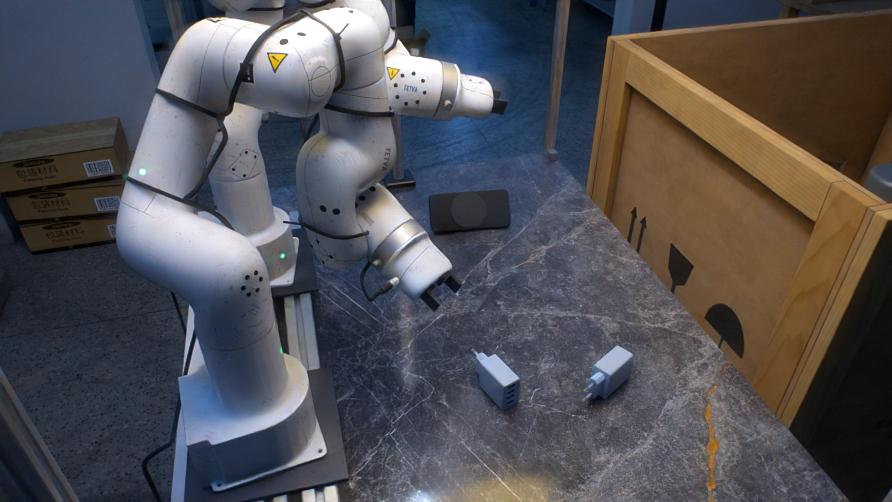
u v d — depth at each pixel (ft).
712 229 3.553
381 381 2.936
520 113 11.087
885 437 3.588
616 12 9.618
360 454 2.616
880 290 2.647
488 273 3.574
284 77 1.896
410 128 10.659
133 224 2.064
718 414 2.756
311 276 3.324
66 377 6.230
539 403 2.819
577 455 2.598
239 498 2.288
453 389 2.891
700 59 4.354
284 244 3.243
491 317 3.279
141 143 2.090
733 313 3.491
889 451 3.706
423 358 3.050
